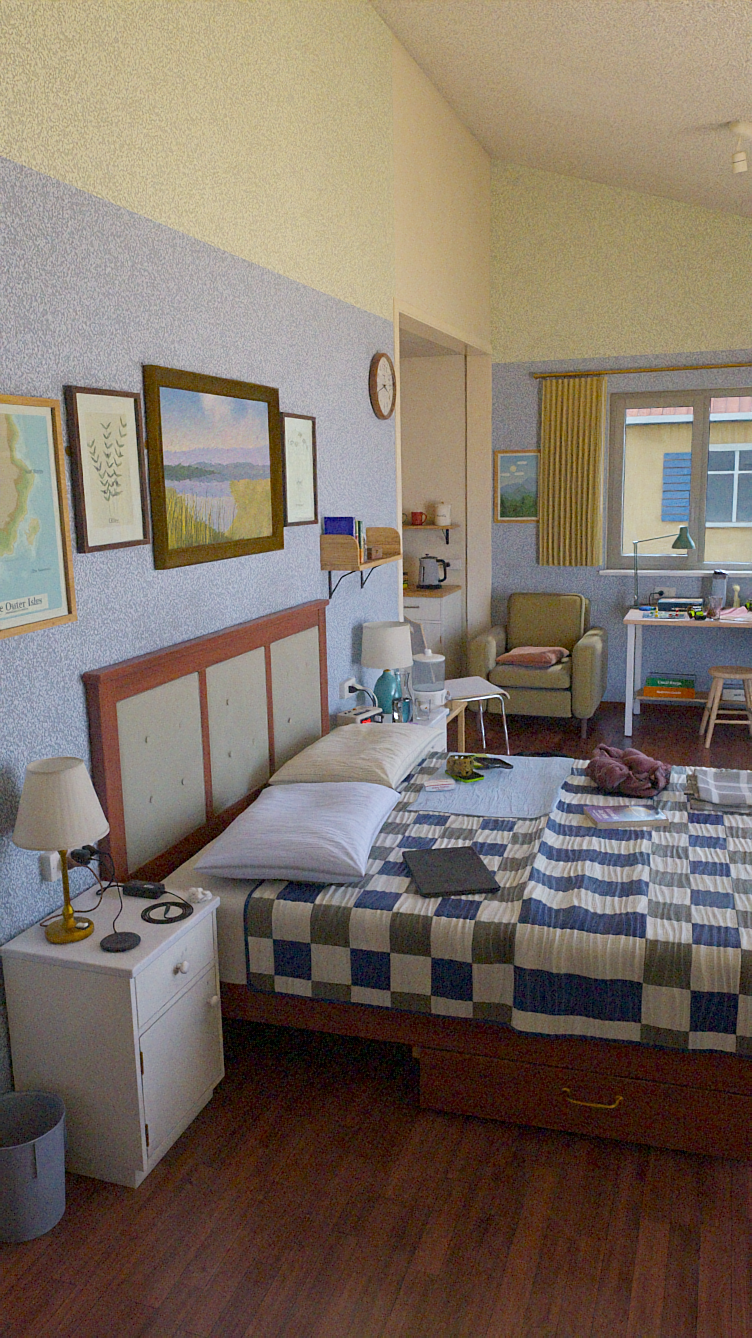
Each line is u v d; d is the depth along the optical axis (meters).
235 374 3.341
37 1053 2.366
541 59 4.406
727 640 6.591
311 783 3.195
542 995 2.382
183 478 3.027
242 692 3.393
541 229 6.501
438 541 7.130
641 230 6.303
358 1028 2.601
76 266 2.519
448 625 6.833
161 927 2.422
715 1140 2.379
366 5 4.317
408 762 3.523
